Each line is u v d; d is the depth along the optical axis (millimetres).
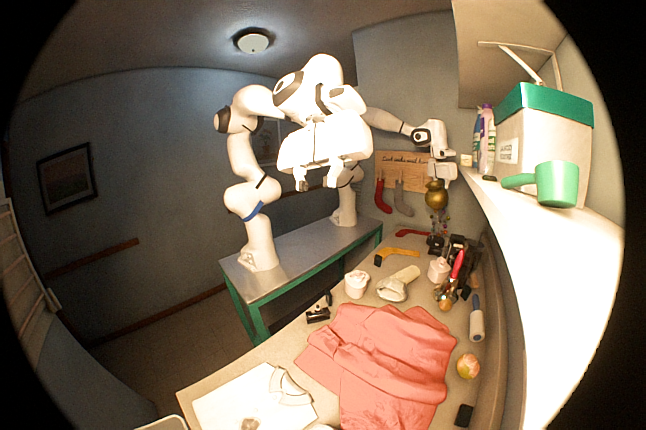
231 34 810
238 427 191
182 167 1339
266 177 708
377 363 315
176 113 1159
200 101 1282
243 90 475
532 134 95
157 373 752
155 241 1254
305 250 915
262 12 644
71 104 387
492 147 326
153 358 865
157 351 945
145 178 1104
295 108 362
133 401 345
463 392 192
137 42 469
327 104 274
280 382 319
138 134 963
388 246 929
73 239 627
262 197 685
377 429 177
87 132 597
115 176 892
